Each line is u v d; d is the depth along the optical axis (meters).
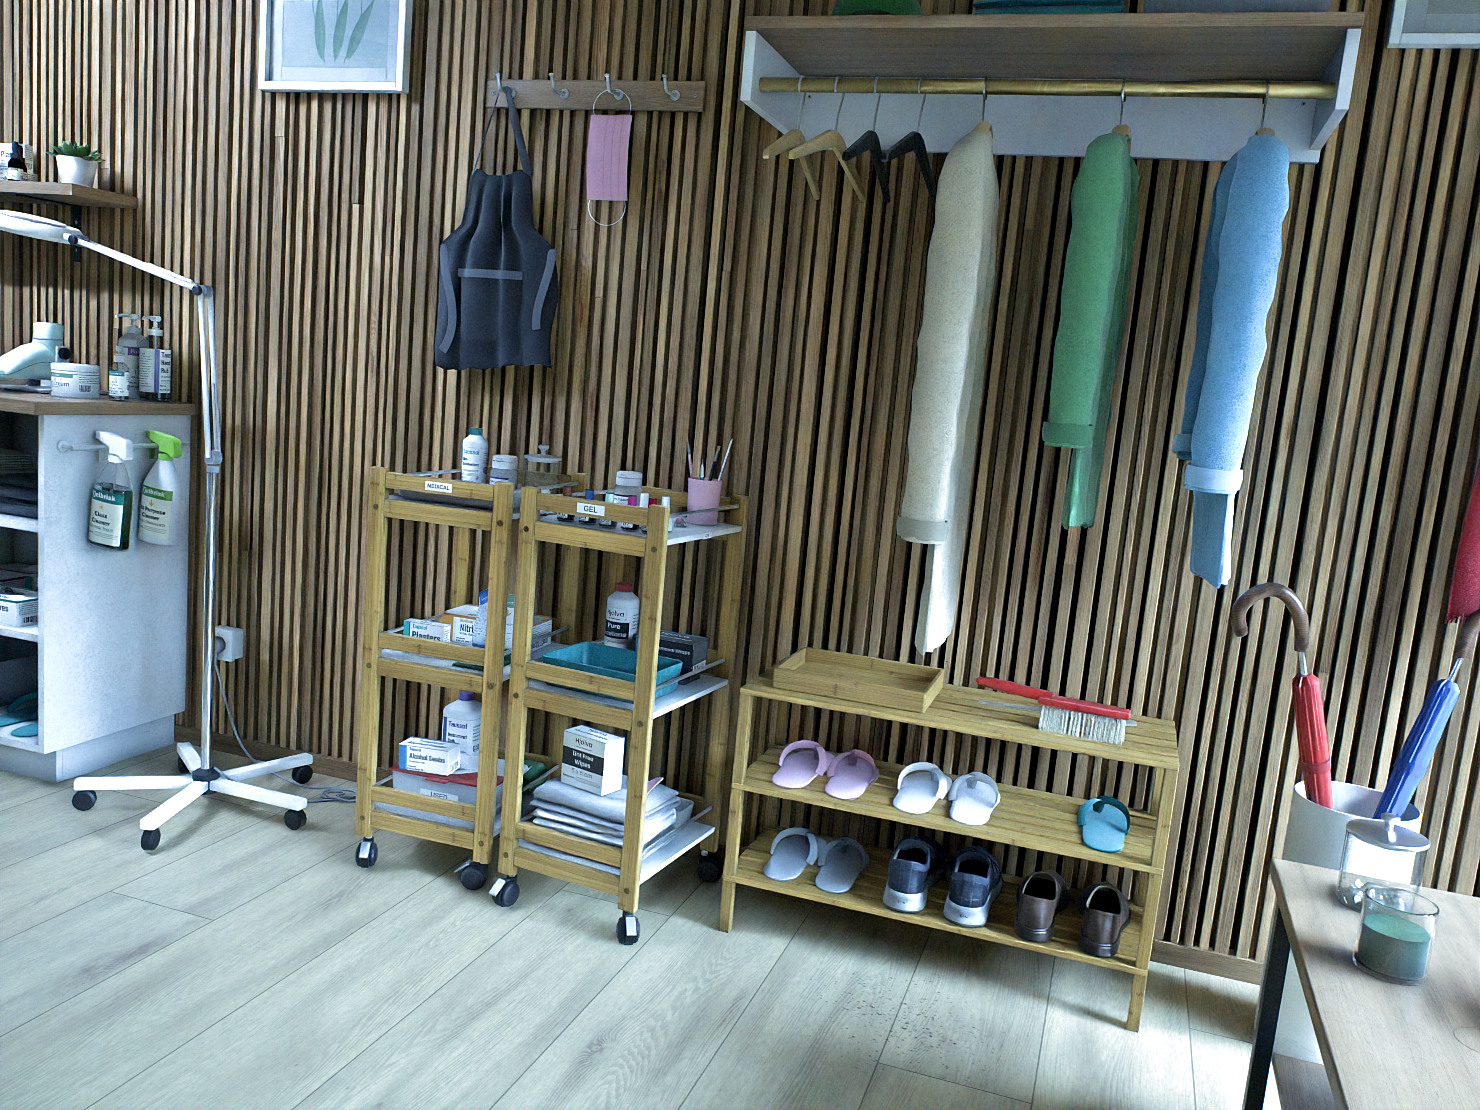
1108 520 2.340
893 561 2.488
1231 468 1.822
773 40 2.150
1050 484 2.342
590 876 2.270
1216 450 1.821
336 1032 1.875
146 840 2.442
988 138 1.993
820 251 2.432
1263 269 1.758
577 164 2.580
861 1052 1.954
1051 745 2.083
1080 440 1.911
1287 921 1.558
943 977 2.231
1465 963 1.459
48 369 2.853
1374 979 1.394
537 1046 1.887
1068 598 2.353
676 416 2.591
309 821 2.687
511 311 2.609
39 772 2.783
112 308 3.055
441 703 2.865
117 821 2.592
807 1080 1.861
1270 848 2.297
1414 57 2.058
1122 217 1.927
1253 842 2.303
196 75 2.888
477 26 2.630
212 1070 1.749
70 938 2.085
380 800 2.452
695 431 2.569
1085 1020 2.121
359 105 2.737
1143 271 2.267
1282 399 2.214
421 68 2.679
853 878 2.341
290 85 2.756
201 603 3.056
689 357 2.550
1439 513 2.153
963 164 1.891
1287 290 2.163
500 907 2.352
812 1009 2.074
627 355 2.594
